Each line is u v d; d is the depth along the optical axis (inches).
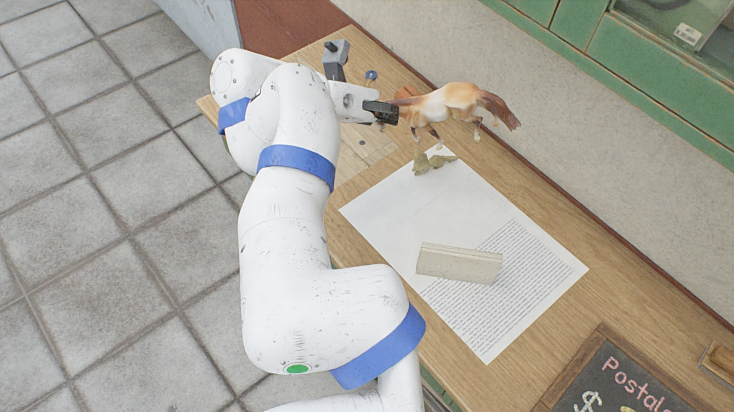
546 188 43.38
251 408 65.53
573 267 39.32
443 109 31.77
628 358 35.20
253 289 16.71
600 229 41.30
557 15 24.79
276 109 21.46
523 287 38.27
